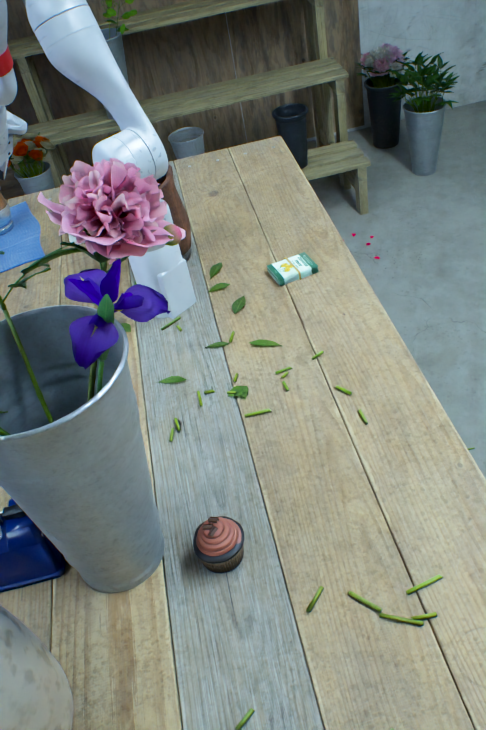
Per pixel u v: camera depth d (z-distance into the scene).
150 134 1.101
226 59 3.487
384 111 3.498
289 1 3.377
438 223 3.032
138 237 0.666
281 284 1.297
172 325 1.256
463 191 3.202
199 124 3.665
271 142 1.776
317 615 0.798
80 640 0.819
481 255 2.807
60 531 0.752
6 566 0.863
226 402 1.085
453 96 3.858
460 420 2.171
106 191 0.660
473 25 3.634
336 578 0.830
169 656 0.788
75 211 0.658
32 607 0.862
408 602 0.793
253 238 1.439
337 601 0.807
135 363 1.190
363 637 0.771
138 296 0.568
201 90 3.134
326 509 0.906
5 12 1.118
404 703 0.712
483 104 3.869
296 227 1.446
